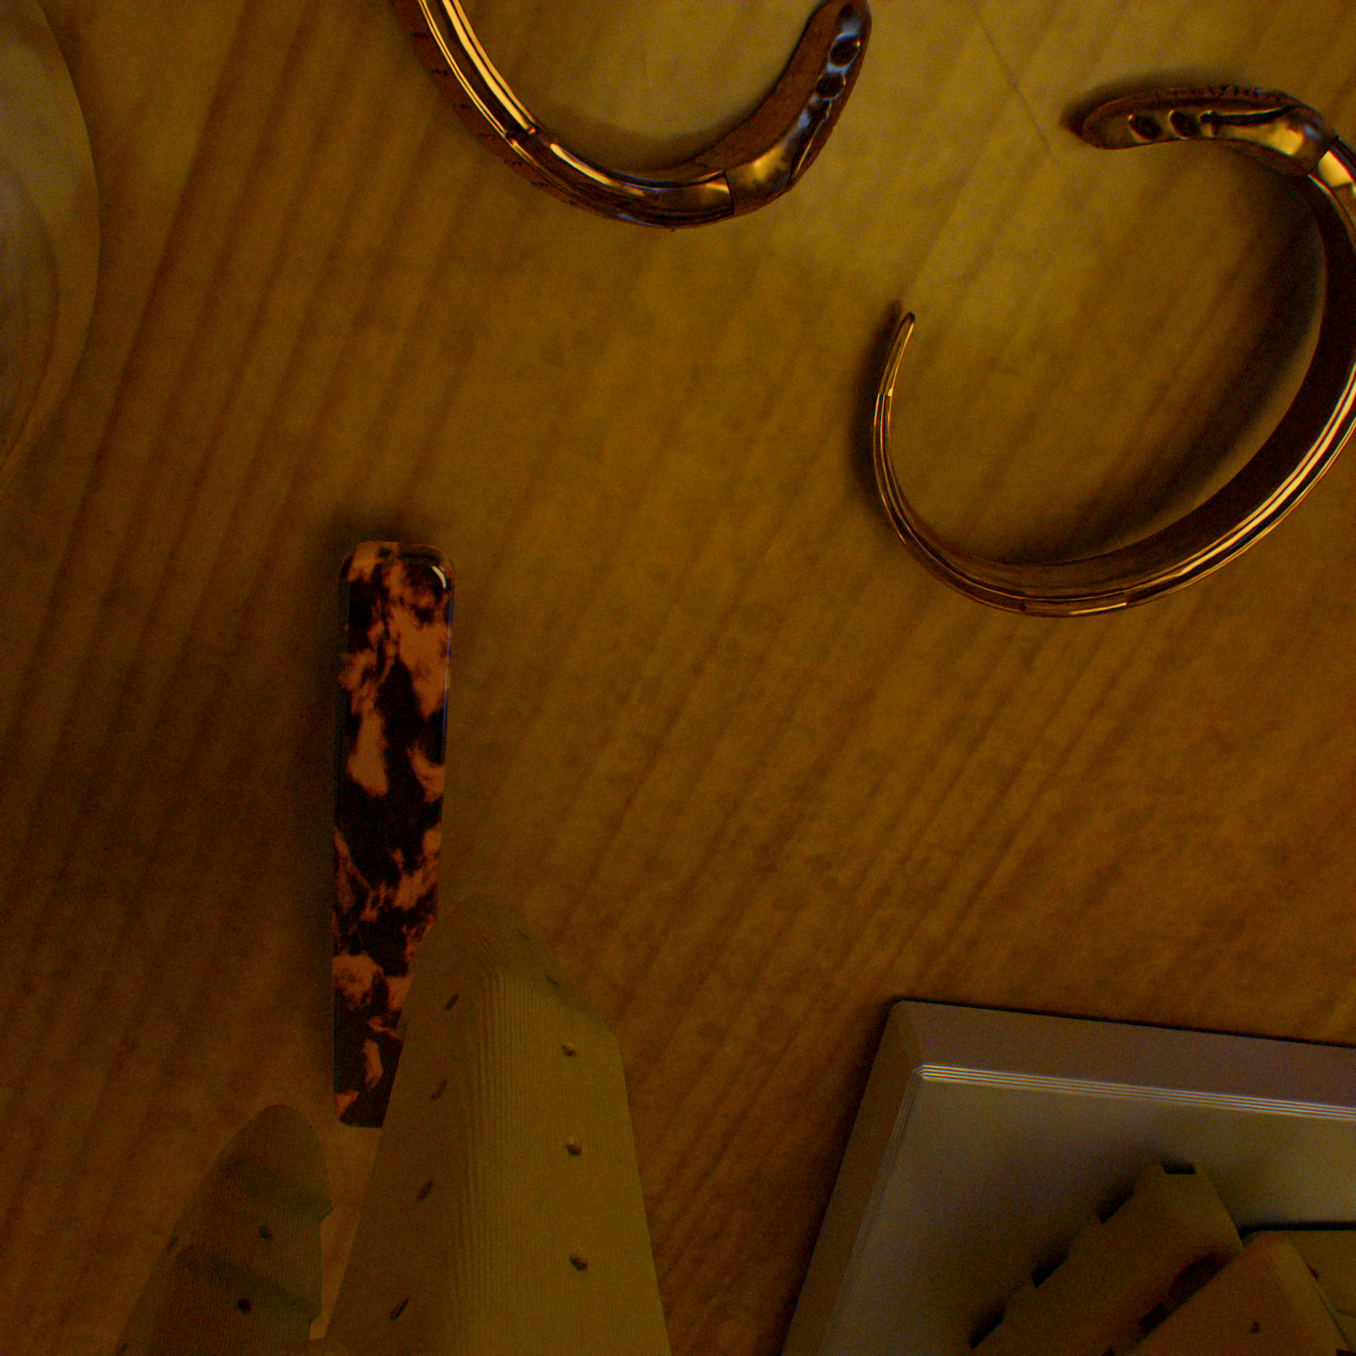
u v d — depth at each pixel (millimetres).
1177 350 203
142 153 180
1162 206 194
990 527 212
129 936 228
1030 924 243
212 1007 235
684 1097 252
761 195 174
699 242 191
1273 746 232
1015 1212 245
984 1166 240
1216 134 178
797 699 221
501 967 123
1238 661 225
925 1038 237
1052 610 192
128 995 233
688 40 180
